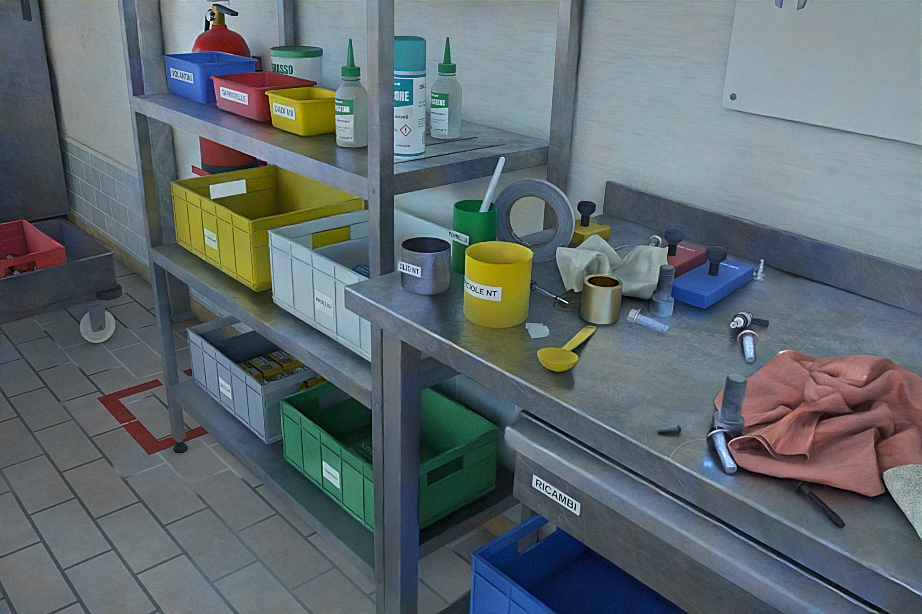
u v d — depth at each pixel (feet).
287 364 7.438
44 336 9.625
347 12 6.381
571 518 2.913
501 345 3.181
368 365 4.932
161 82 9.131
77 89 11.613
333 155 4.576
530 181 3.884
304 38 6.920
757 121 4.081
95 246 9.536
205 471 7.274
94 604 5.738
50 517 6.594
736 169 4.236
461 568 6.244
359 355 5.049
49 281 8.744
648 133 4.587
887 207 3.707
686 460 2.500
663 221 4.529
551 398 2.836
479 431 5.886
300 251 5.219
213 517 6.691
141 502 6.830
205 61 6.452
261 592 5.928
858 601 2.136
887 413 2.568
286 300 5.531
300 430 5.858
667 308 3.473
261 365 7.386
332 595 5.930
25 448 7.481
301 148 4.712
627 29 4.514
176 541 6.399
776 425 2.514
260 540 6.454
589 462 2.710
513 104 5.306
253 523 6.642
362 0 6.203
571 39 4.681
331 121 5.060
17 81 11.746
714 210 4.301
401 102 4.412
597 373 2.999
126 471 7.224
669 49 4.350
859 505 2.314
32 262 9.848
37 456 7.373
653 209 4.559
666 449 2.552
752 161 4.157
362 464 5.295
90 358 9.159
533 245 4.012
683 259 3.949
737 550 2.326
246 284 5.942
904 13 3.401
